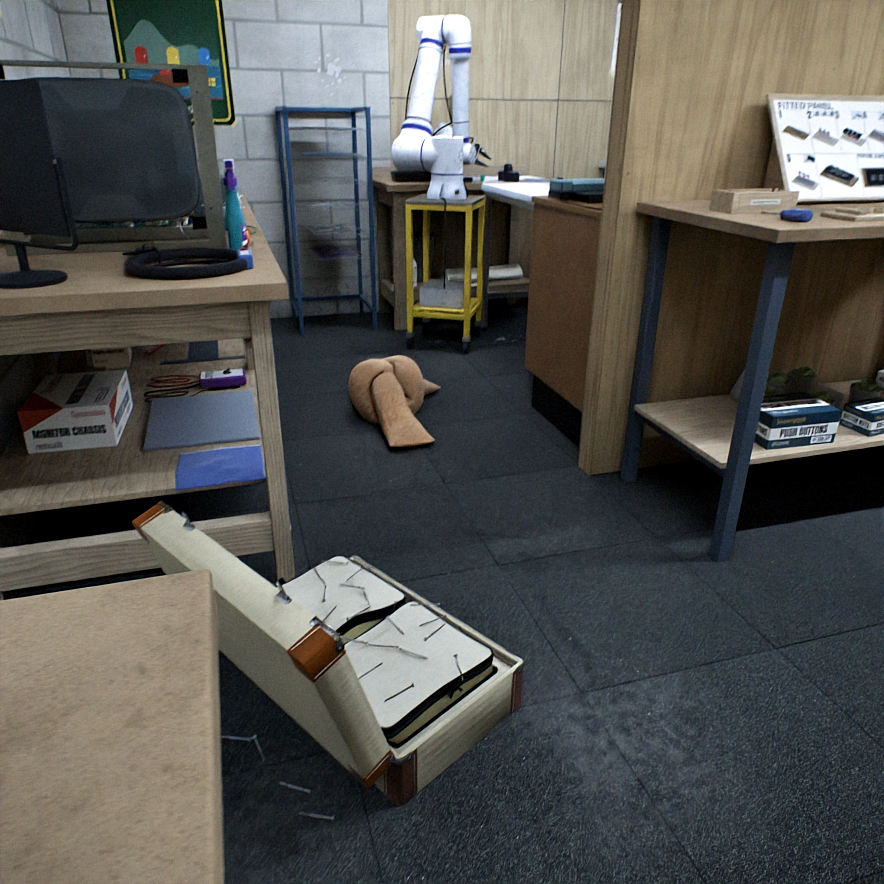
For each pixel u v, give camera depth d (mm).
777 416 1929
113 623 331
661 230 2060
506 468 2496
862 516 2211
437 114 4143
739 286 2308
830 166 2064
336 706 1050
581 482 2404
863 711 1478
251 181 3998
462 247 4507
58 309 1388
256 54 3759
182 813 241
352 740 1103
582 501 2284
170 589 356
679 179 2095
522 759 1361
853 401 2121
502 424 2856
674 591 1851
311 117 3957
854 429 2092
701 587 1868
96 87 1651
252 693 1512
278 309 4327
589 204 2465
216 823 246
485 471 2474
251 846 1194
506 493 2329
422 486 2370
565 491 2345
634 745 1393
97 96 1656
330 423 2852
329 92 3932
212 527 1722
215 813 247
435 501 2277
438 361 3593
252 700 1493
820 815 1256
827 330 2490
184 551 1217
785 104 2046
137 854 228
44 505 1643
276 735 1409
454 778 1321
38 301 1372
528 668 1587
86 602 346
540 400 2943
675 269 2213
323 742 1229
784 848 1198
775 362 2479
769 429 1946
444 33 3467
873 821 1246
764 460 1931
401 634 1437
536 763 1353
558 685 1540
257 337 1562
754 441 2012
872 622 1742
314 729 1218
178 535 1255
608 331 2232
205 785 252
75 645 317
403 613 1499
